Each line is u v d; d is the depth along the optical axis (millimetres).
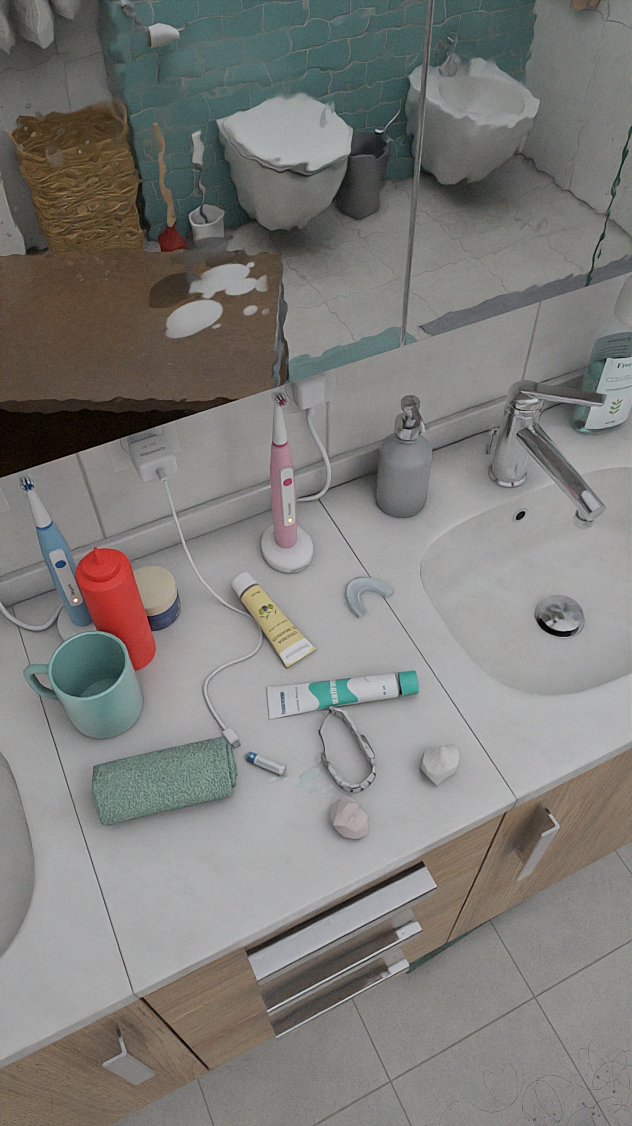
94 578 809
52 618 971
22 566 974
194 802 810
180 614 981
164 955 749
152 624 954
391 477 1013
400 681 889
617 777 997
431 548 1052
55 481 903
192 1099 1402
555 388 983
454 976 1513
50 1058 786
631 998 1485
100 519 975
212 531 1060
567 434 1159
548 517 1154
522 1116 1378
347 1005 1487
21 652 952
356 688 890
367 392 1021
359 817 797
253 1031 1141
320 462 1070
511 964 1524
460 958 1532
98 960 747
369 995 1496
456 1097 1397
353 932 813
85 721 842
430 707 899
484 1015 1473
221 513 1041
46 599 998
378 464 1030
